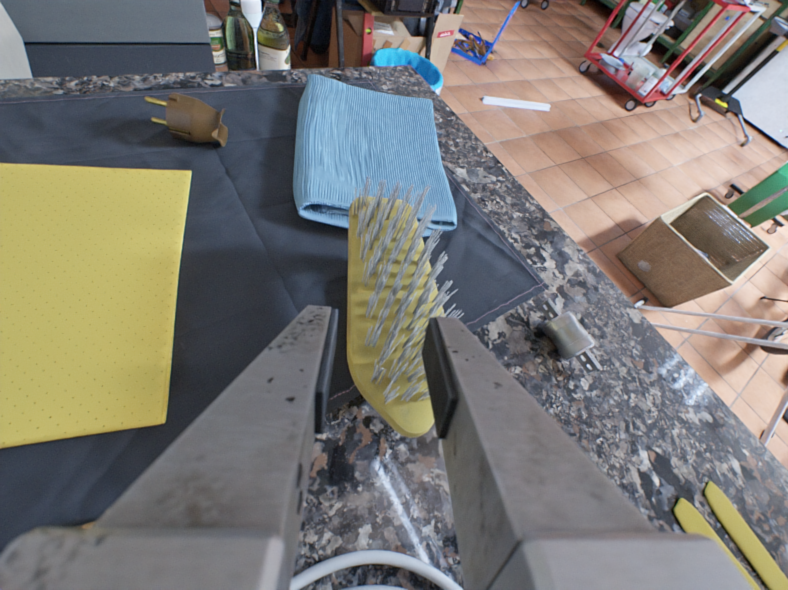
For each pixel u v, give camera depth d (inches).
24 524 6.11
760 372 64.79
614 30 166.37
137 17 22.21
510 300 11.87
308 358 2.92
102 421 6.96
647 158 100.93
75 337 7.59
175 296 8.70
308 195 10.87
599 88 120.59
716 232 73.00
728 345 66.48
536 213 14.94
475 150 16.30
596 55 123.32
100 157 10.59
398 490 7.96
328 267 10.63
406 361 6.90
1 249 8.19
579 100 110.45
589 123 103.40
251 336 8.90
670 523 9.22
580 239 72.01
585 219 76.32
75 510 6.38
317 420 2.94
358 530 7.37
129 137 11.30
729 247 72.05
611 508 2.01
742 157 121.35
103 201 9.52
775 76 131.08
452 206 12.45
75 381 7.16
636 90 114.81
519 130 89.83
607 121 107.45
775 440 56.98
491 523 2.09
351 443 8.23
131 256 8.89
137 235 9.24
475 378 2.98
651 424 10.73
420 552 7.45
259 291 9.59
